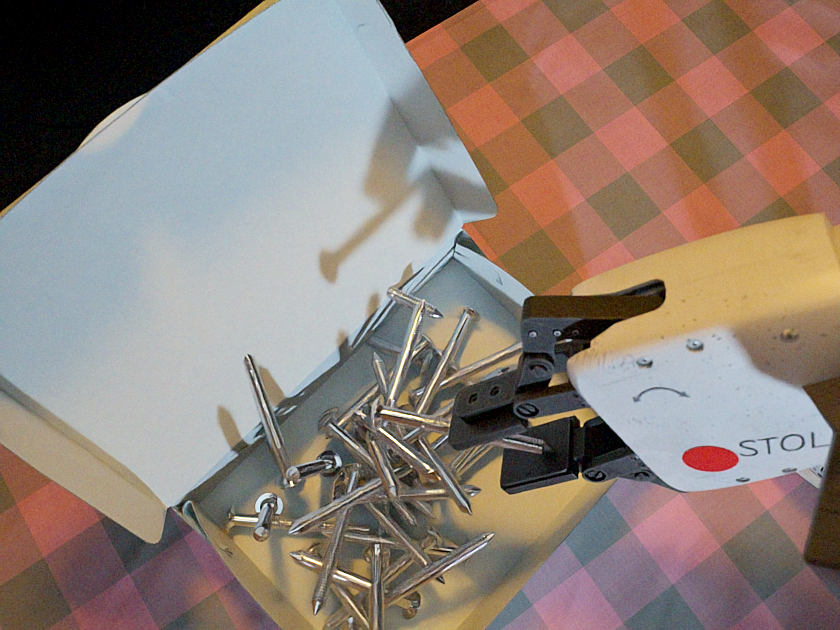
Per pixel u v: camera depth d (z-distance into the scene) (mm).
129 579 424
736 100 514
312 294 375
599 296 265
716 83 518
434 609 417
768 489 437
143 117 300
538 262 480
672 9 537
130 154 302
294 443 436
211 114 315
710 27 532
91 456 337
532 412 296
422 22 1405
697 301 238
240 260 346
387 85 354
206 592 422
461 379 434
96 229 305
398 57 328
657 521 432
